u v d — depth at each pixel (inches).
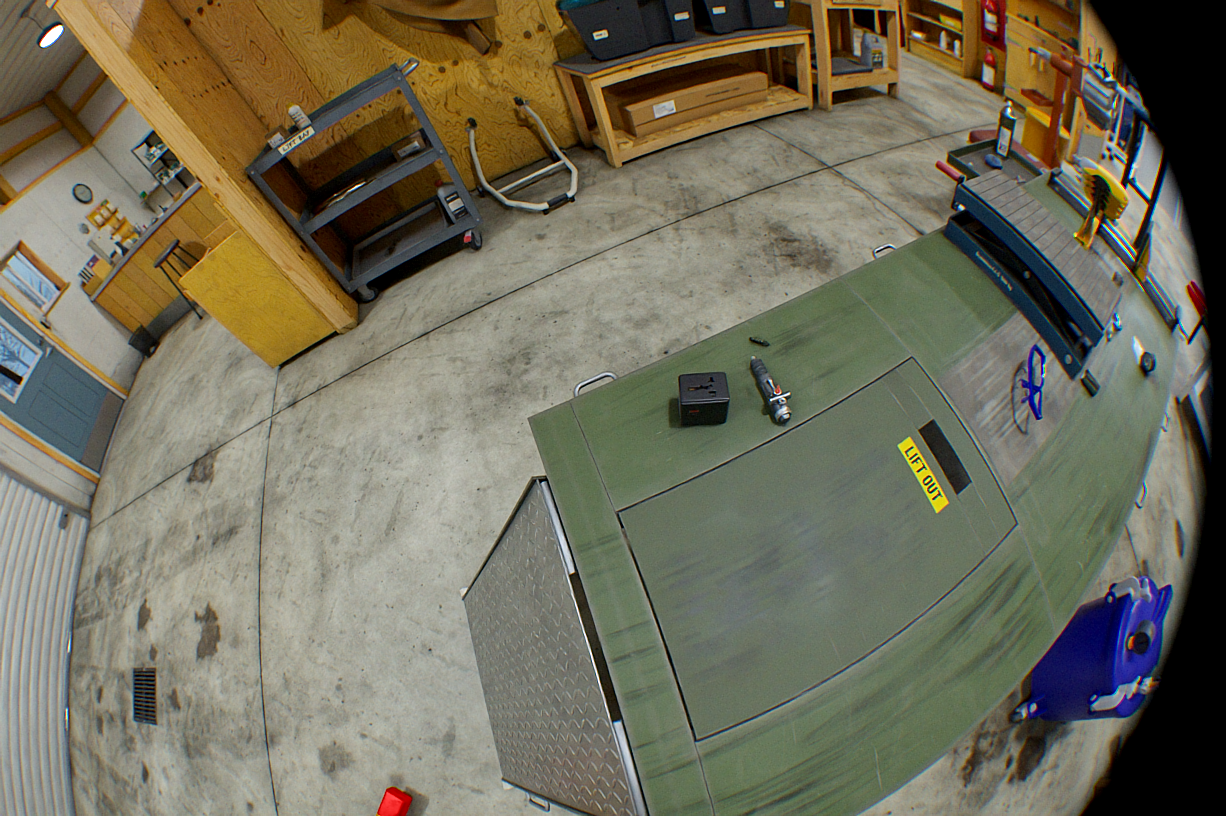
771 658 13.51
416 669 40.42
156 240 119.95
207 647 52.92
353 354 74.87
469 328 65.47
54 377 101.78
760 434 19.06
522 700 25.92
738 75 62.14
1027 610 6.31
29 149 95.34
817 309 20.74
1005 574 8.19
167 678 52.54
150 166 145.55
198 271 61.43
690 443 20.62
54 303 106.36
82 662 65.61
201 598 59.07
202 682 49.52
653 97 66.91
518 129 81.16
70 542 87.81
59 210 111.01
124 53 30.05
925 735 7.23
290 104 57.63
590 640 35.63
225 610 55.51
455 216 73.86
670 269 55.35
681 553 17.99
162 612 61.55
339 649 45.05
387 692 39.96
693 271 53.45
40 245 100.75
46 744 45.96
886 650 10.76
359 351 74.55
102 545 86.29
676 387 22.62
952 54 42.78
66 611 76.13
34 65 66.92
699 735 13.06
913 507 13.08
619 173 73.40
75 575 84.48
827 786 8.73
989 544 9.53
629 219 64.62
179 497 77.56
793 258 47.18
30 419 88.18
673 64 57.03
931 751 6.52
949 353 14.81
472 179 89.20
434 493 51.95
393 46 62.05
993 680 6.09
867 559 13.38
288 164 69.50
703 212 58.75
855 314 19.29
